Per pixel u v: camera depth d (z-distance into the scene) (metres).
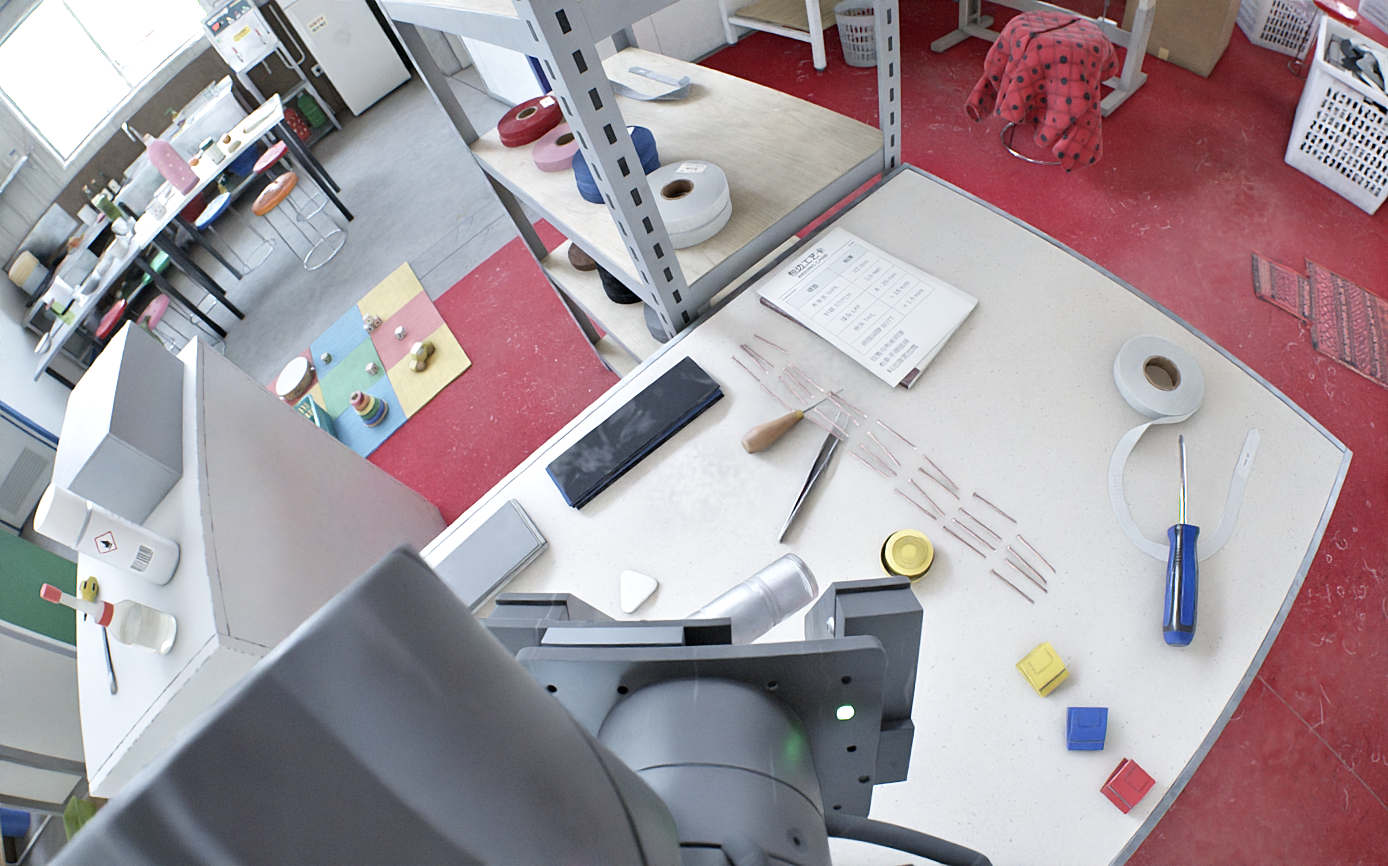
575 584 0.546
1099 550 0.449
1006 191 1.735
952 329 0.587
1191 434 0.474
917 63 2.253
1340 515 0.977
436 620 0.058
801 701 0.143
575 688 0.142
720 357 0.644
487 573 0.552
